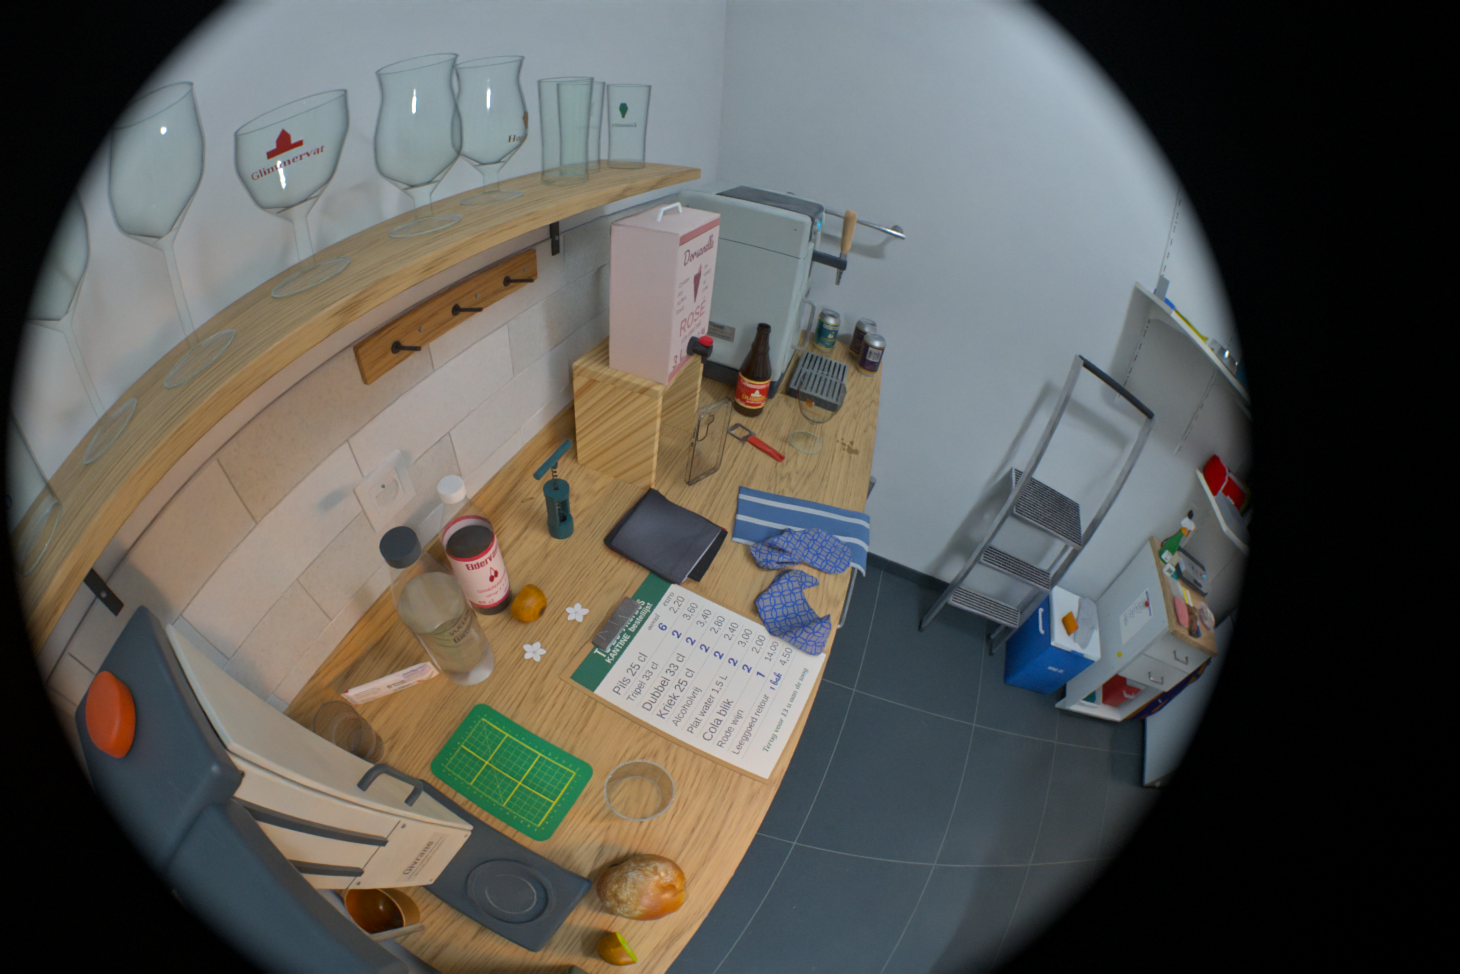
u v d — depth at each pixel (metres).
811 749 1.261
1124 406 0.787
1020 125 0.552
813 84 0.829
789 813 1.100
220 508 0.321
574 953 0.296
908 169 0.869
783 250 0.808
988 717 1.221
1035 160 0.595
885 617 1.616
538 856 0.387
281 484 0.394
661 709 0.561
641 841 0.428
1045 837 0.695
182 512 0.274
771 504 0.823
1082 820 0.649
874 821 1.025
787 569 0.725
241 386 0.185
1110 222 0.522
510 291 0.621
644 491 0.843
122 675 0.087
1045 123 0.487
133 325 0.174
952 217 0.885
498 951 0.285
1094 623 1.046
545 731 0.534
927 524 1.543
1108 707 0.951
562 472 0.871
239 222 0.239
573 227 0.711
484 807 0.445
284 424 0.378
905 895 0.762
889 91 0.731
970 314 1.029
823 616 0.610
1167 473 0.718
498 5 0.315
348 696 0.498
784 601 0.672
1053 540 1.225
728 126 1.039
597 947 0.289
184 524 0.278
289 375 0.369
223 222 0.223
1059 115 0.432
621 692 0.577
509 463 0.797
